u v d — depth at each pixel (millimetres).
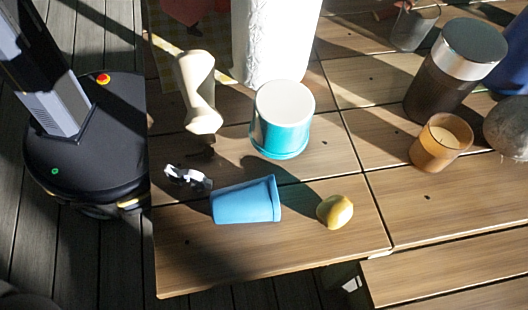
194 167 581
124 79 1285
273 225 538
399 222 553
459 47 511
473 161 620
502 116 575
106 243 1236
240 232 529
